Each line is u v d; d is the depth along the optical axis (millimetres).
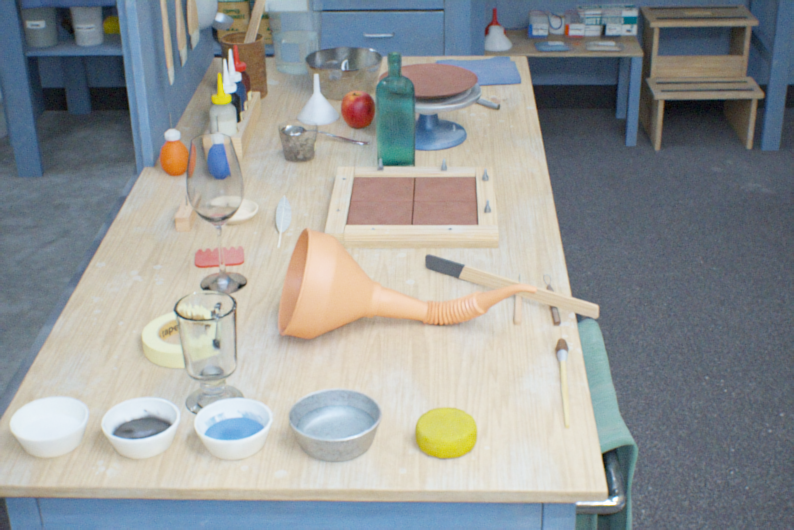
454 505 1423
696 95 4462
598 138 4687
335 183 2090
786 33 4348
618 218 4042
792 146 4584
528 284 1740
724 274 3676
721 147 4585
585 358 1881
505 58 2746
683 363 3232
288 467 1418
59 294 3634
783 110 4477
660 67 4614
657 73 4625
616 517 1784
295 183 2159
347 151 2290
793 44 4842
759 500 2714
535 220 2005
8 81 4278
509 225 1990
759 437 2927
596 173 4383
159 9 2273
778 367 3205
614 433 1686
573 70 4925
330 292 1598
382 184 2097
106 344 1674
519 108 2482
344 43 4174
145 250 1931
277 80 2667
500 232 1967
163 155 2177
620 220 4028
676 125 4798
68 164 4544
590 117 4893
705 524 2644
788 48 4372
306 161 2249
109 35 4416
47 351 1660
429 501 1385
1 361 3298
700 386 3131
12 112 4330
